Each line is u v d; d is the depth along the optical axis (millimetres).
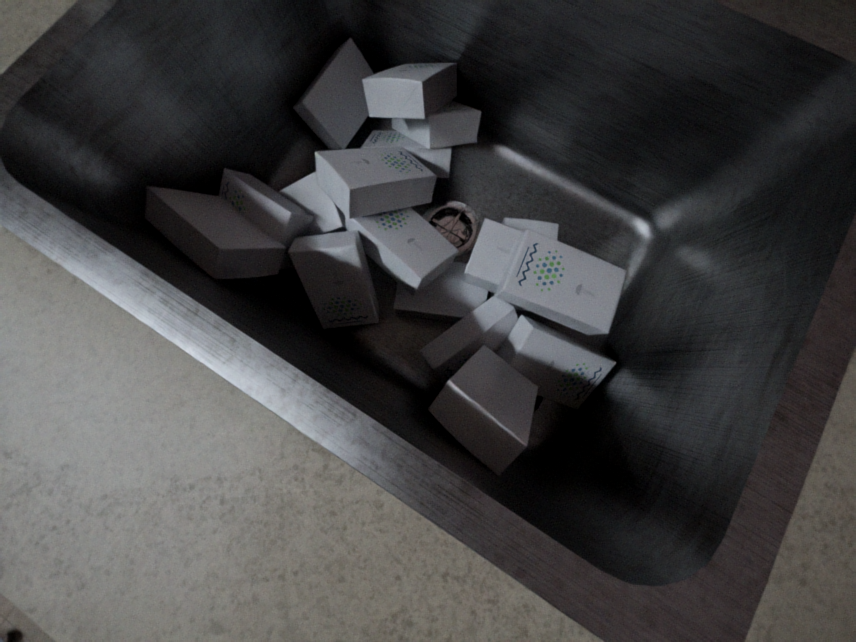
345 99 373
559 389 310
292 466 156
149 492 155
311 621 144
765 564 144
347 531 151
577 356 295
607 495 220
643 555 163
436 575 147
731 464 162
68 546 150
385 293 376
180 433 160
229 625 144
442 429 238
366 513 152
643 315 317
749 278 219
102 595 146
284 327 250
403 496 151
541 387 307
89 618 145
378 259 313
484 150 408
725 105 248
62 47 202
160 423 161
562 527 176
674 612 141
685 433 196
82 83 214
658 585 144
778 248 211
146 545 150
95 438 160
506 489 182
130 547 150
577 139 343
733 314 214
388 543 150
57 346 169
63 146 221
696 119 267
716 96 247
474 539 147
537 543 147
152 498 154
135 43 226
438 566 148
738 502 149
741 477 154
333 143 388
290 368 163
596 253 383
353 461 154
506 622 143
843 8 204
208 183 328
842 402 160
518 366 294
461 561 148
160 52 241
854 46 198
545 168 394
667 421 214
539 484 251
